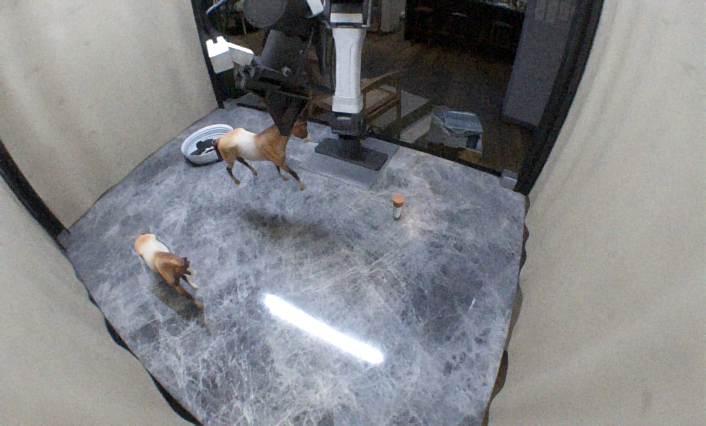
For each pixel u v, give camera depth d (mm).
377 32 4790
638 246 173
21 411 65
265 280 521
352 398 372
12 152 385
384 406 362
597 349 185
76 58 476
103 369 252
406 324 456
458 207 640
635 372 114
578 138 399
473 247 560
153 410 277
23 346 127
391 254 557
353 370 404
